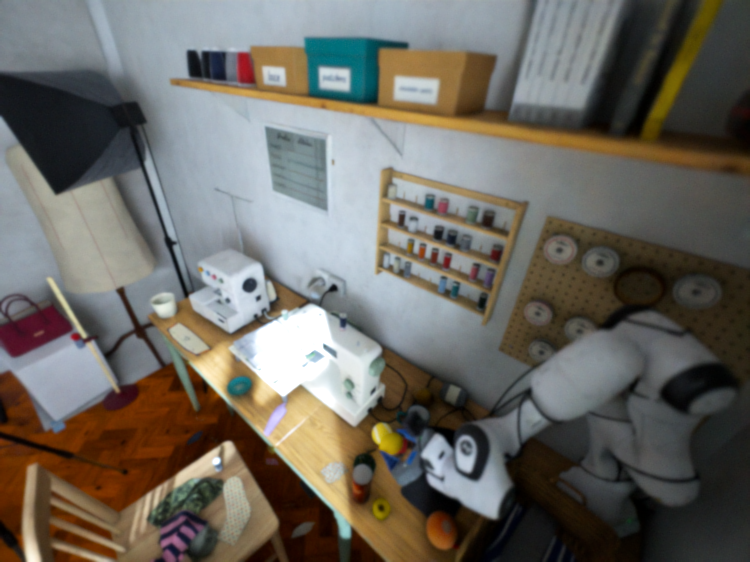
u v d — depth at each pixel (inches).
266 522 45.38
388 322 56.75
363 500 36.83
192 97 66.66
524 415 29.14
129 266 76.79
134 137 58.79
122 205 73.50
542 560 33.05
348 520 36.38
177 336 58.03
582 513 33.52
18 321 67.65
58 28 69.56
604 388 21.98
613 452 30.87
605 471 32.30
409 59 27.32
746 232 25.05
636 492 40.15
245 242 78.14
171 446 71.61
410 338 54.84
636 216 29.02
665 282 28.43
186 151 78.04
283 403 47.77
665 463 26.77
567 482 34.08
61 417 75.71
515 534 34.45
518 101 25.00
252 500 47.56
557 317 36.63
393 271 48.53
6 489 63.35
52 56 70.60
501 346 43.03
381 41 30.61
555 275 34.88
